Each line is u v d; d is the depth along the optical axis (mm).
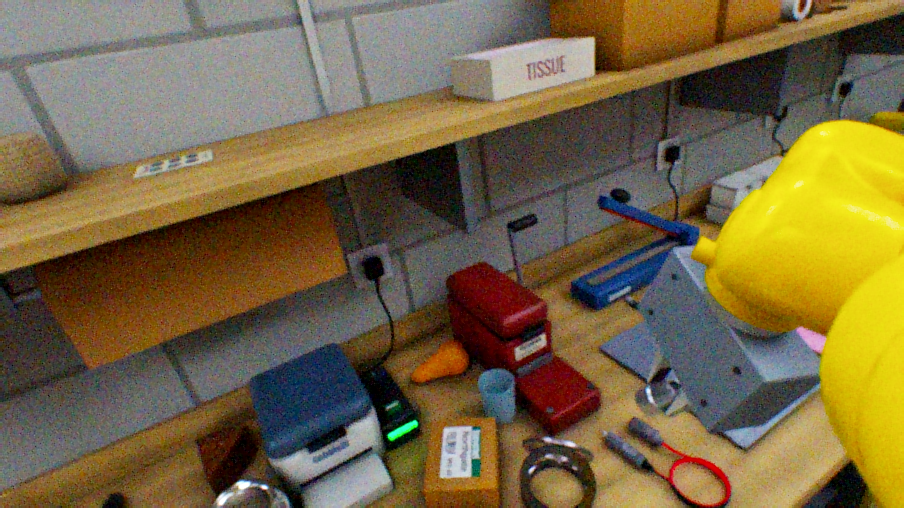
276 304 890
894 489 89
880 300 113
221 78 718
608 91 741
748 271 234
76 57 629
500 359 862
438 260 1043
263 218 706
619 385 870
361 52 807
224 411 889
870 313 114
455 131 630
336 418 719
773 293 233
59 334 730
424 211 980
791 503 644
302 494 727
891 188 249
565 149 1114
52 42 611
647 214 1087
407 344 1054
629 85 758
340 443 738
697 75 1185
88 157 671
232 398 888
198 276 678
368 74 825
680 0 803
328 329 964
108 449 808
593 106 1111
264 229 705
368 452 772
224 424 899
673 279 410
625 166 1242
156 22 657
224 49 707
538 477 729
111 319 640
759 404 352
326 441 703
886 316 108
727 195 1303
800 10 1058
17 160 545
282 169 540
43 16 599
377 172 898
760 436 739
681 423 780
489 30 911
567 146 1114
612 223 1293
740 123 1431
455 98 785
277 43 739
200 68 700
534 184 1103
